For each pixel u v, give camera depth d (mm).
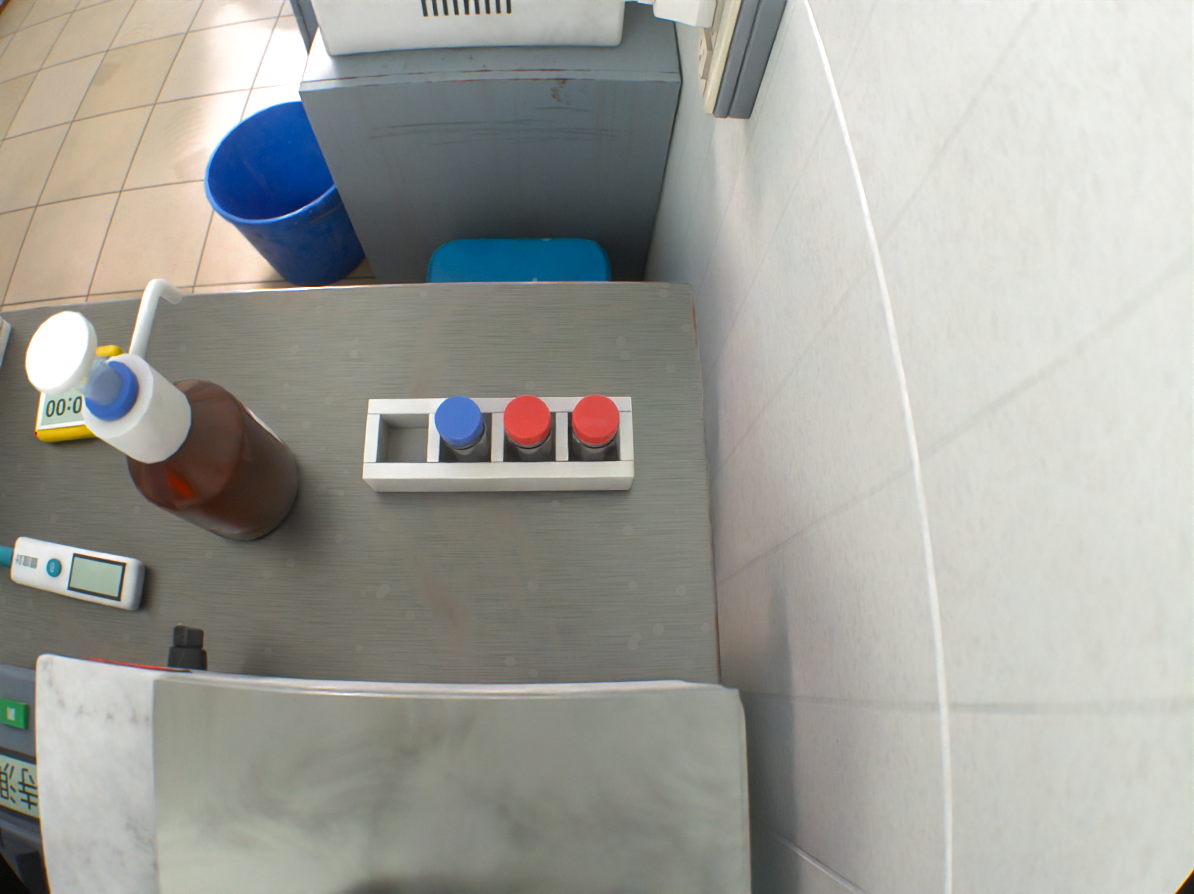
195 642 328
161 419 280
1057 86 170
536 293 464
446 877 215
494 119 837
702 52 488
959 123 229
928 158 255
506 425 366
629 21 819
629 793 229
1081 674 168
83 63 1643
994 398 220
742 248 555
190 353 437
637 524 416
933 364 262
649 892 217
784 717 445
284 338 444
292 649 380
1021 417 205
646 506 420
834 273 364
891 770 284
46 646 364
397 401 402
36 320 440
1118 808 140
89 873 210
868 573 324
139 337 286
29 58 1665
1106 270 160
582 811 226
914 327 277
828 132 359
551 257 924
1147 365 147
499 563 404
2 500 393
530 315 458
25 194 1473
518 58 787
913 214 272
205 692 230
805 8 375
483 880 215
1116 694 151
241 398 429
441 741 231
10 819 288
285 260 1275
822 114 366
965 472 239
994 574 218
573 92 799
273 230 1158
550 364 447
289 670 376
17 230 1434
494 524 412
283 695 232
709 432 697
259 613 385
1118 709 149
